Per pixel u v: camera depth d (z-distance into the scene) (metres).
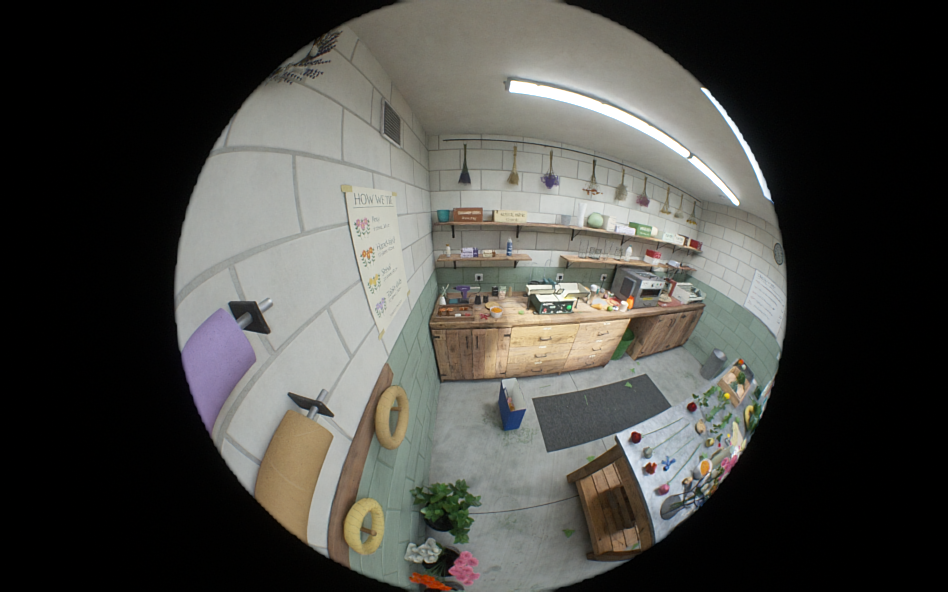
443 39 0.274
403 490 0.605
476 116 0.991
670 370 1.774
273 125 0.127
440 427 1.455
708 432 0.393
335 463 0.295
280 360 0.235
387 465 0.551
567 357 1.831
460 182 1.530
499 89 0.655
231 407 0.092
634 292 1.647
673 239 1.643
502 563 0.400
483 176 1.513
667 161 0.994
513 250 1.871
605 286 2.141
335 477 0.269
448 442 1.328
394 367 0.805
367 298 0.611
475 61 0.428
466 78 0.558
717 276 1.490
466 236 1.777
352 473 0.317
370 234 0.609
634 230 1.592
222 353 0.073
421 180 1.259
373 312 0.640
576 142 1.279
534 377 1.998
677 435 0.493
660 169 1.255
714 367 1.303
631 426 1.266
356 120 0.389
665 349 2.037
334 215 0.407
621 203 1.639
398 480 0.593
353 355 0.502
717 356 1.277
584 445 1.219
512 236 1.800
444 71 0.489
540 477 1.028
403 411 0.660
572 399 1.681
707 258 1.654
